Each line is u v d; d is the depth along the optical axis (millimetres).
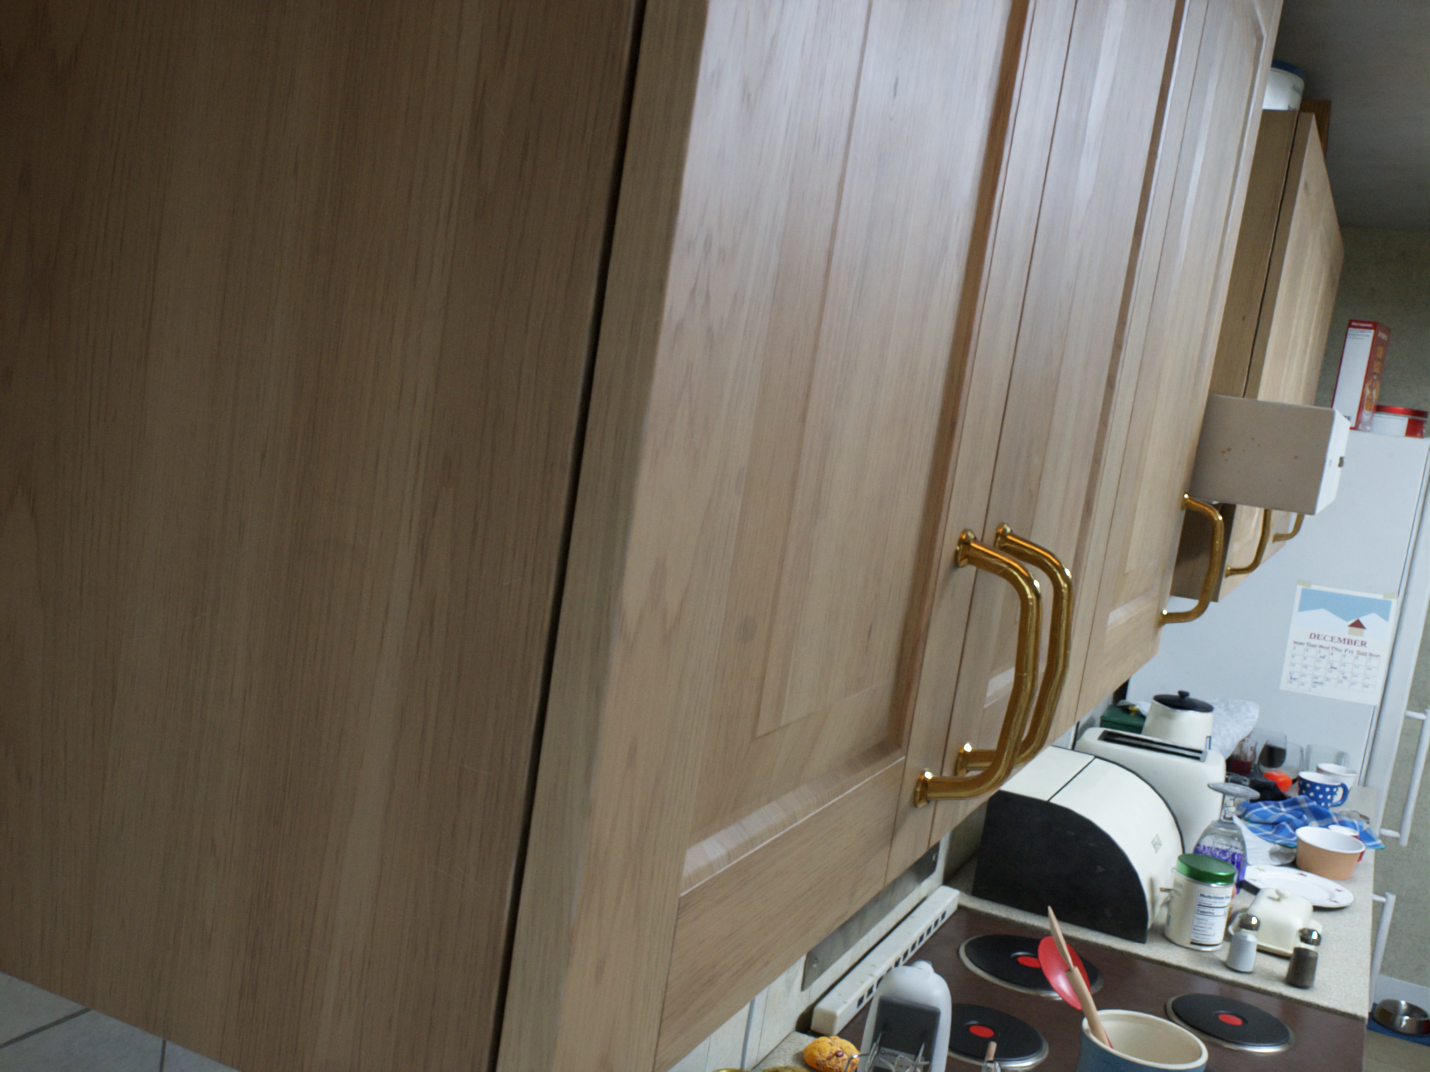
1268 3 1313
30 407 469
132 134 445
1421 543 3221
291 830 431
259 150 424
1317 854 2540
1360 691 3286
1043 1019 1811
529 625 392
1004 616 824
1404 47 2304
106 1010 467
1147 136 921
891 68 490
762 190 413
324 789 425
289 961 433
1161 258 1048
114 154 448
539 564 390
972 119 583
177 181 438
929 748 706
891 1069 1425
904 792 679
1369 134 2964
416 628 408
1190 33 983
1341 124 2906
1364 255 4193
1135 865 2130
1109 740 2617
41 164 461
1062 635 741
